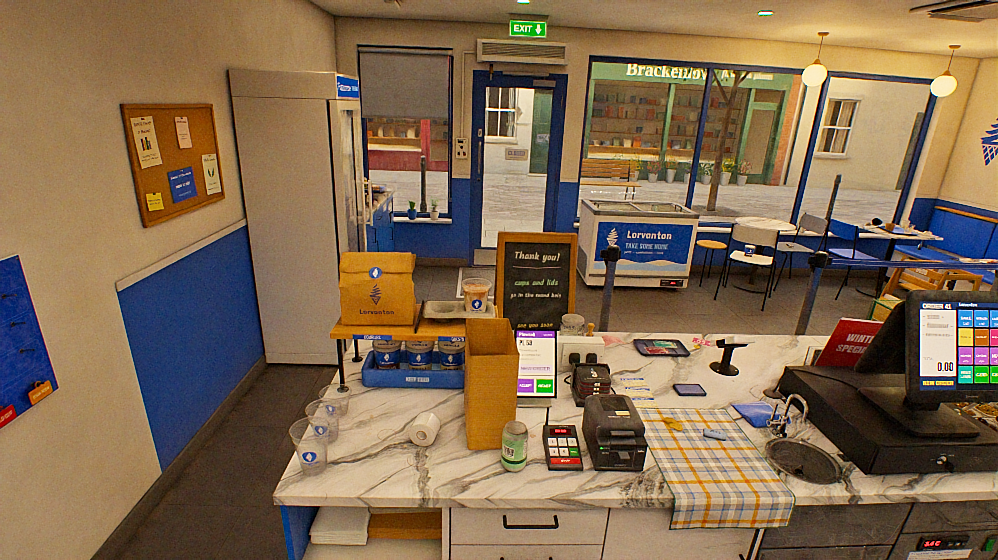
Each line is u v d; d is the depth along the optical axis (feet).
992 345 4.002
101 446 6.125
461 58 16.229
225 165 9.145
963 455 4.110
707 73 17.038
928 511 4.128
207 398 8.710
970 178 17.116
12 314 4.817
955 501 4.102
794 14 12.161
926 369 3.964
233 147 9.427
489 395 4.133
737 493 3.904
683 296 16.636
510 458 3.996
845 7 11.031
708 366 5.921
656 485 3.980
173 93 7.452
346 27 15.776
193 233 8.150
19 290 4.893
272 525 6.992
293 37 12.283
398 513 4.577
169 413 7.580
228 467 8.058
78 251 5.700
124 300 6.520
